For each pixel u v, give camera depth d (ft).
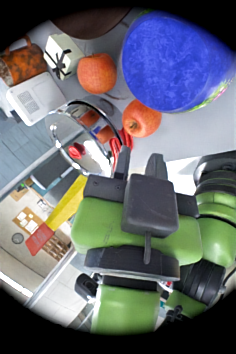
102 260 0.267
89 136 0.779
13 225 12.033
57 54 0.763
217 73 0.256
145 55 0.288
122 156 0.483
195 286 0.642
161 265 0.255
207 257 0.747
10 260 10.564
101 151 0.813
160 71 0.296
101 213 0.323
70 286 4.509
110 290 0.262
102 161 0.887
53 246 12.914
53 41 0.708
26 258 12.212
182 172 1.515
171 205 0.287
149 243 0.263
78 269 4.755
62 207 4.275
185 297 0.647
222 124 0.643
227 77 0.280
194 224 0.343
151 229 0.268
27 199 12.995
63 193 8.211
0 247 11.074
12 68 0.836
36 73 1.019
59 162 8.598
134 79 0.340
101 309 0.246
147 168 0.577
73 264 4.685
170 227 0.259
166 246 0.300
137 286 0.264
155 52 0.274
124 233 0.304
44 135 4.654
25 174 4.402
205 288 0.613
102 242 0.290
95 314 0.258
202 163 1.122
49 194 8.261
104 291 0.268
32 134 4.441
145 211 0.269
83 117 0.820
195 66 0.253
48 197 8.131
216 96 0.330
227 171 0.942
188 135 0.795
